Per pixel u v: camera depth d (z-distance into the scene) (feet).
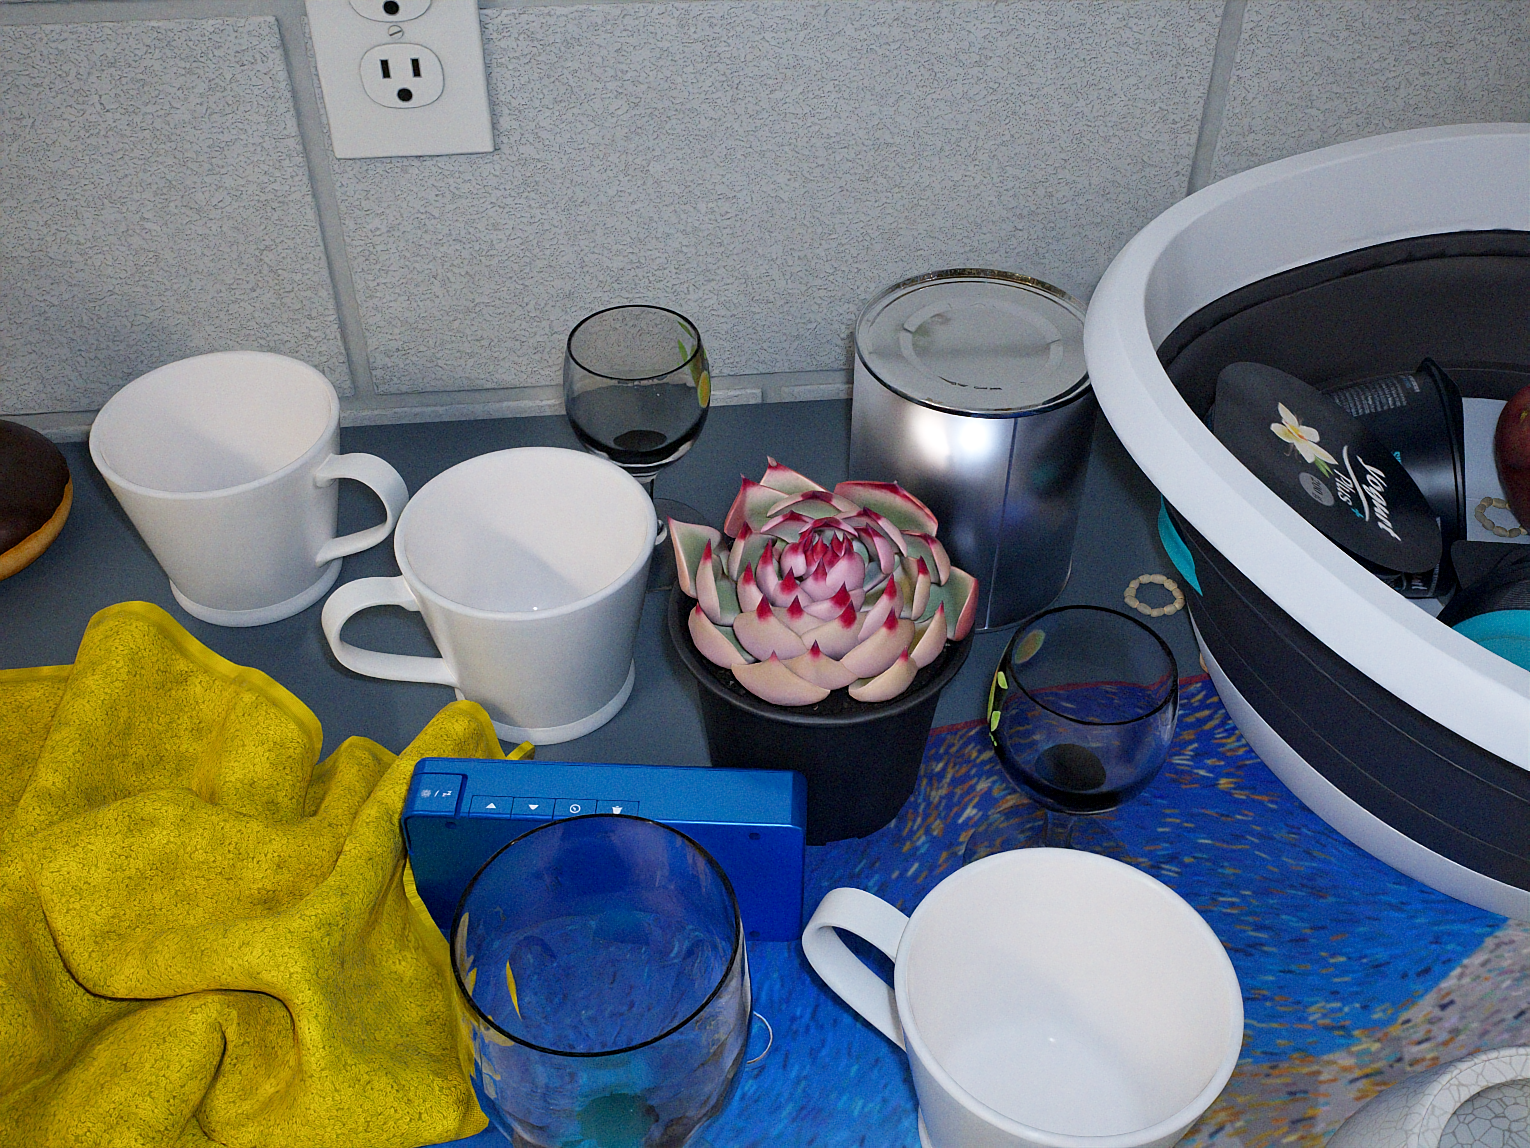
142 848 1.755
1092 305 1.996
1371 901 1.921
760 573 1.796
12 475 2.304
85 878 1.725
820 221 2.462
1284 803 2.030
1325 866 1.958
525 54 2.233
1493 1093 1.614
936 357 2.108
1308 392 2.075
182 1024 1.635
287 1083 1.674
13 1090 1.672
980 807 2.021
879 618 1.750
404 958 1.831
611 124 2.318
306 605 2.279
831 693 1.818
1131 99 2.378
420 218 2.388
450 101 2.251
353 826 1.820
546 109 2.292
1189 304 2.164
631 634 2.049
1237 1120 1.711
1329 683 1.758
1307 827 2.002
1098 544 2.404
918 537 1.852
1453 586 2.139
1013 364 2.098
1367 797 1.850
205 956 1.655
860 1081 1.741
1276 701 1.913
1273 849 1.977
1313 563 1.597
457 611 1.893
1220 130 2.431
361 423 2.628
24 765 2.050
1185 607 2.305
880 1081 1.741
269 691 2.015
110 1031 1.695
